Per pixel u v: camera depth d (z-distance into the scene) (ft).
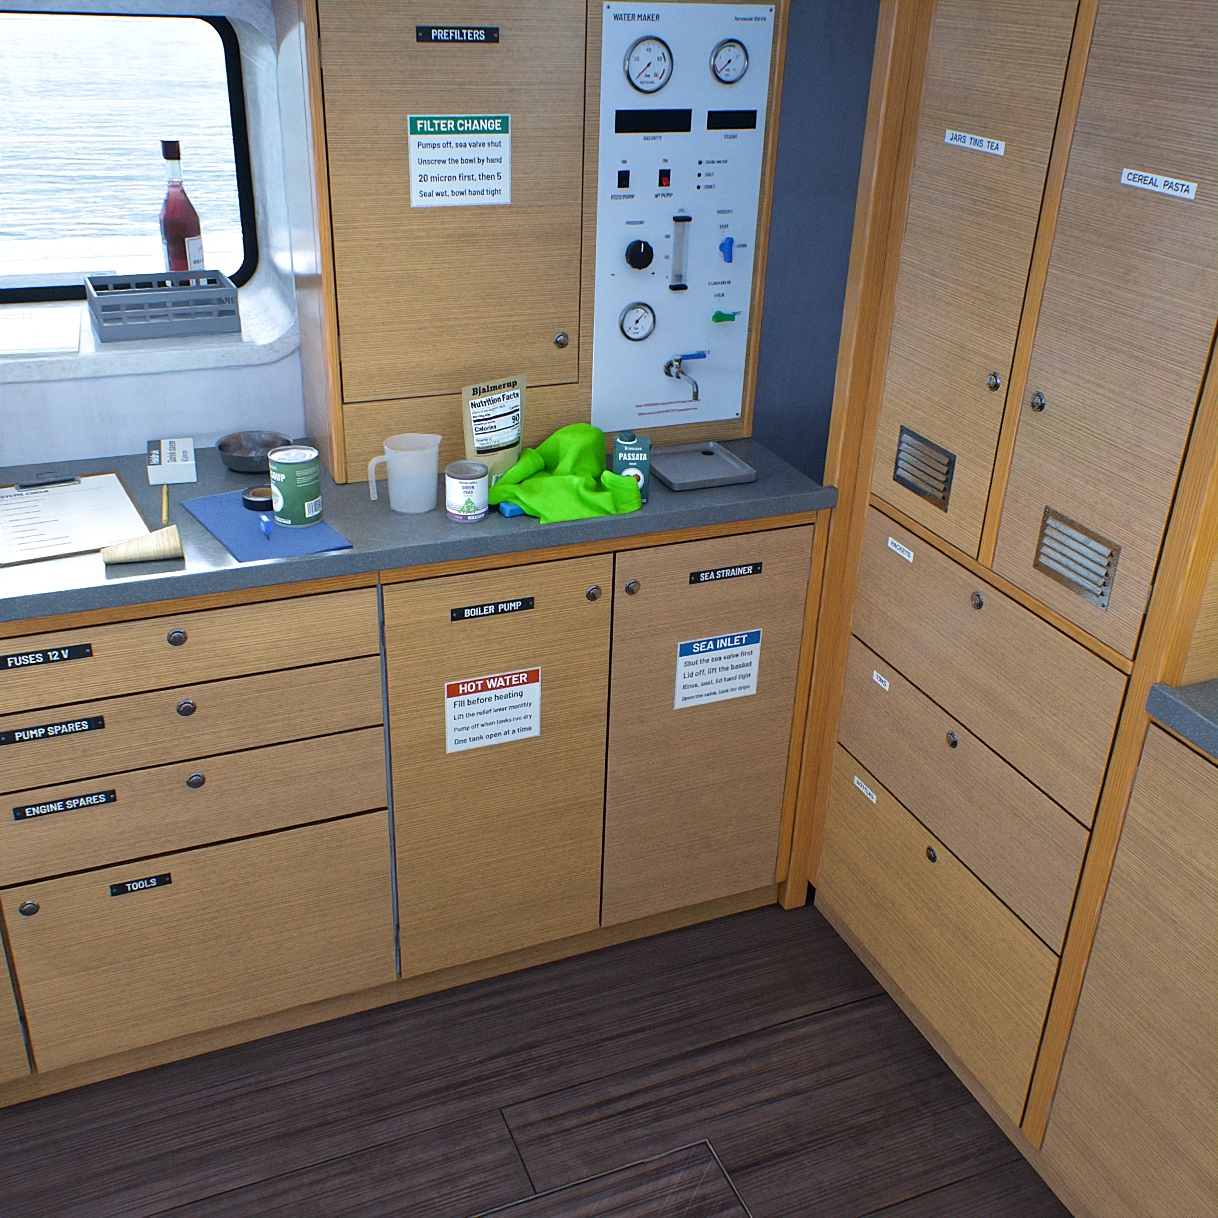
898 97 6.518
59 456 7.448
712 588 7.389
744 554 7.373
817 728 8.186
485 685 7.069
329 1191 6.745
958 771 6.944
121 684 6.258
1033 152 5.758
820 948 8.498
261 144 7.867
